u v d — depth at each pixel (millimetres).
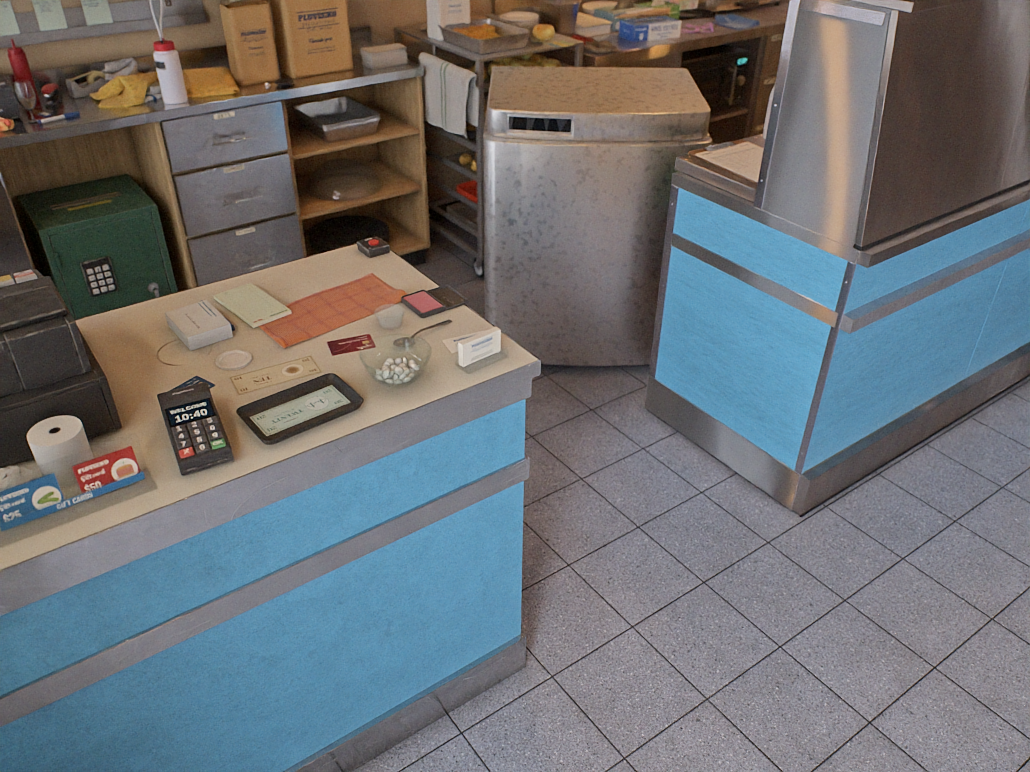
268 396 1473
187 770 1604
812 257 2234
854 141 2028
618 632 2223
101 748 1453
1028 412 3036
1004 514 2601
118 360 1592
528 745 1956
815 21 2009
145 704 1464
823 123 2081
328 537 1534
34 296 1346
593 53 3575
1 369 1277
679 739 1971
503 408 1648
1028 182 2494
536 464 2780
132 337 1660
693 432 2860
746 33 3971
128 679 1416
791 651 2177
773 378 2487
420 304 1753
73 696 1366
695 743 1963
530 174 2789
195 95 3043
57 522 1237
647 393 2997
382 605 1713
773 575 2390
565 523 2555
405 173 3815
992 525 2561
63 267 3023
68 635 1306
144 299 3251
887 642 2202
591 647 2183
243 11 3050
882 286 2273
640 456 2818
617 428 2942
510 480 1754
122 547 1273
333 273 1889
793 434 2495
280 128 3199
